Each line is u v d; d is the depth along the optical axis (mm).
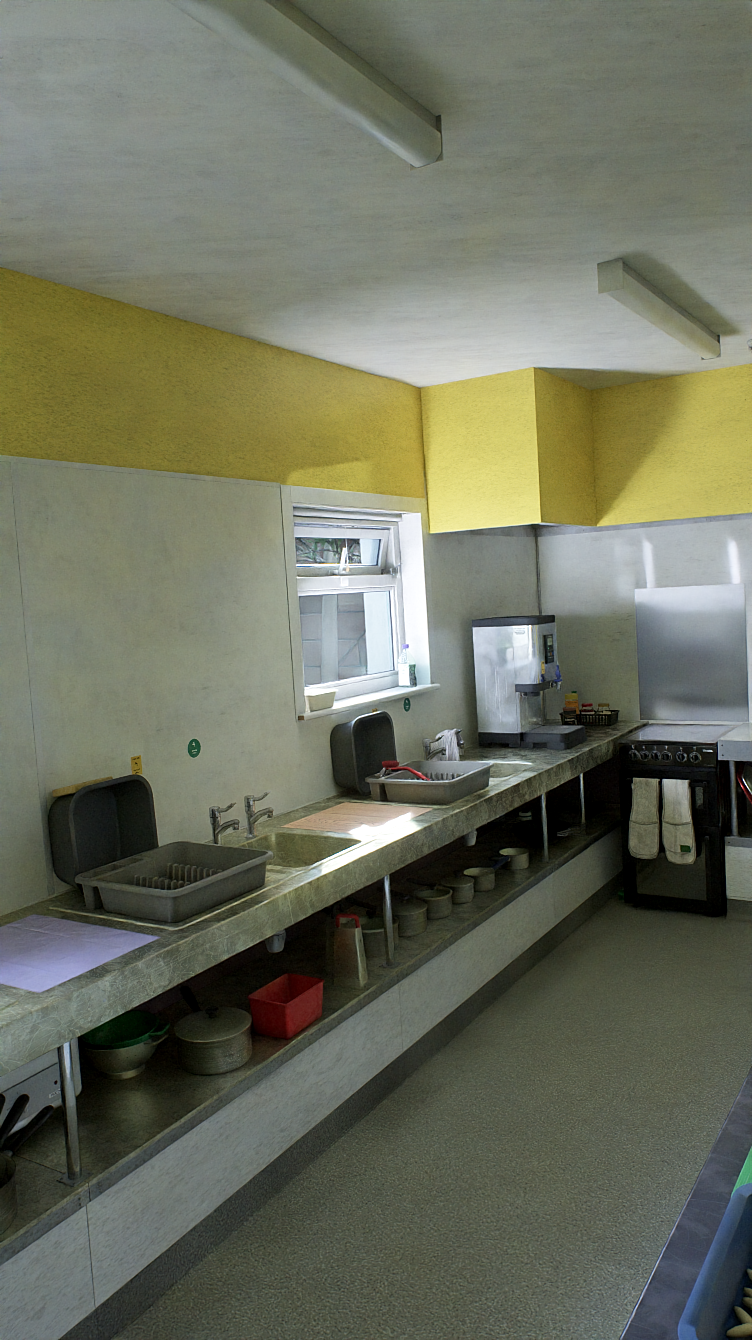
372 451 4402
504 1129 3173
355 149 2172
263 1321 2394
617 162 2323
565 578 5861
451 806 3758
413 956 3593
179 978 2426
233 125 2029
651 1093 3339
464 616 5130
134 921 2601
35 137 2029
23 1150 2452
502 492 4593
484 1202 2804
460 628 5091
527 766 4559
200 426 3454
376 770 4283
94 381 3051
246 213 2494
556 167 2330
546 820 4699
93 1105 2653
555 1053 3664
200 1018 2864
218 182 2300
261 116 1998
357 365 4225
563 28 1747
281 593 3826
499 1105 3322
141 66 1786
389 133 1910
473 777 3946
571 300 3443
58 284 2938
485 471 4627
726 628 5398
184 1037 2786
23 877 2804
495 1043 3773
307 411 3991
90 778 3014
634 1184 2845
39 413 2875
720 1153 1255
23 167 2161
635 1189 2821
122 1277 2401
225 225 2565
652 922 4988
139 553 3197
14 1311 2140
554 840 4929
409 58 1814
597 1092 3367
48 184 2255
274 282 3051
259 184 2324
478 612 5268
